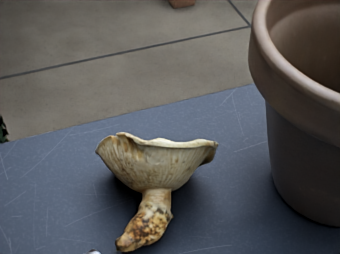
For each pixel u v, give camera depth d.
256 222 0.335
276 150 0.319
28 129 1.794
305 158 0.298
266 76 0.279
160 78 1.979
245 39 2.145
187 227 0.331
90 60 2.025
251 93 0.408
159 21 2.193
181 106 0.396
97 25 2.159
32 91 1.908
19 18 2.167
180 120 0.387
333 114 0.258
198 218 0.335
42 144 0.367
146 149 0.302
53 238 0.322
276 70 0.270
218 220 0.335
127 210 0.337
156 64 2.027
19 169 0.353
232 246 0.324
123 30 2.146
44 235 0.323
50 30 2.127
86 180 0.350
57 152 0.364
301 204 0.328
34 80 1.943
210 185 0.352
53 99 1.887
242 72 2.020
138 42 2.103
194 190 0.349
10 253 0.314
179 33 2.150
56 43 2.078
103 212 0.335
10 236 0.321
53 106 1.866
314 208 0.323
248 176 0.358
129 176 0.315
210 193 0.348
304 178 0.309
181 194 0.346
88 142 0.370
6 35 2.096
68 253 0.316
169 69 2.012
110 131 0.378
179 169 0.311
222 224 0.333
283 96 0.272
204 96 0.404
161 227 0.315
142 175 0.311
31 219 0.329
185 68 2.020
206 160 0.338
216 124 0.386
